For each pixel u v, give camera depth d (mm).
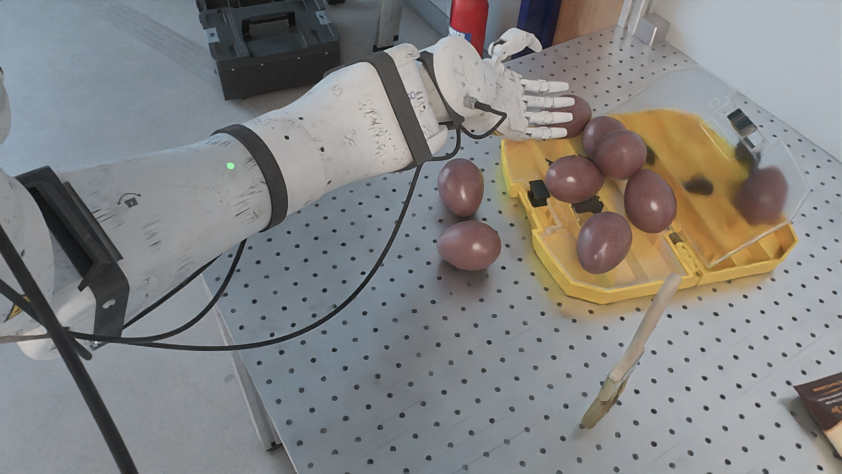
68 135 2086
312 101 519
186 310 1671
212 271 758
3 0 2586
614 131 774
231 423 1478
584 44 1103
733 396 681
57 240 378
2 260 283
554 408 663
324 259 777
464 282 763
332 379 674
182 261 431
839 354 720
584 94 1011
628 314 743
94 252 373
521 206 848
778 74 963
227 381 1546
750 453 641
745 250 811
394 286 755
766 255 780
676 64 1075
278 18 2198
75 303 369
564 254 795
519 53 2143
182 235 420
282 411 649
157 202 418
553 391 676
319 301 737
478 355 700
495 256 740
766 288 776
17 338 369
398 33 2461
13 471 1388
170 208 421
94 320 399
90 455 1417
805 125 957
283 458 1431
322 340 704
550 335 720
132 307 426
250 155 467
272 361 685
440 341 709
